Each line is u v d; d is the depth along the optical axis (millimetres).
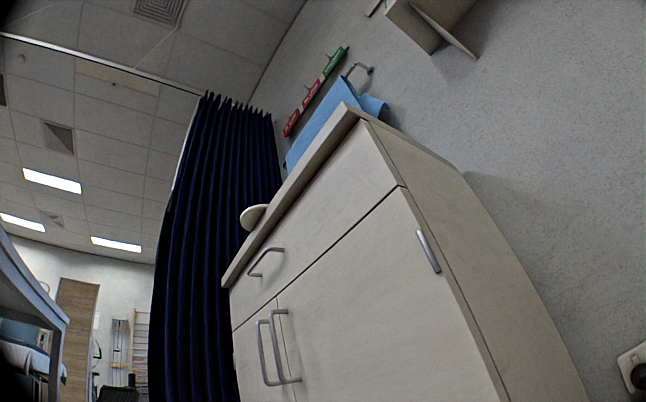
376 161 342
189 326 712
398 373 229
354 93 1015
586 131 385
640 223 274
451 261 249
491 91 590
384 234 300
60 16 1432
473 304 218
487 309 228
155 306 696
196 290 752
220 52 2502
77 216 3465
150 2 1816
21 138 2050
